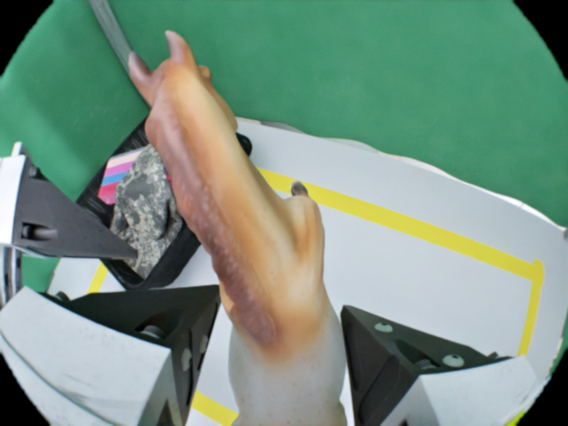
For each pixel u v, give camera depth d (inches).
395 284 17.10
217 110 2.54
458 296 15.87
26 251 3.53
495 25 8.18
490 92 12.10
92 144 22.99
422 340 2.83
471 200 18.78
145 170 18.35
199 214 2.36
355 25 13.28
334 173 21.59
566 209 13.76
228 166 2.46
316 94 19.24
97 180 21.17
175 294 3.24
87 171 23.03
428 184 19.98
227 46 18.23
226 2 14.48
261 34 16.65
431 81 14.20
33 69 12.55
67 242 3.72
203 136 2.33
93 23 16.27
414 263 17.50
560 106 8.34
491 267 16.19
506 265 15.94
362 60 15.48
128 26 18.46
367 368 2.81
